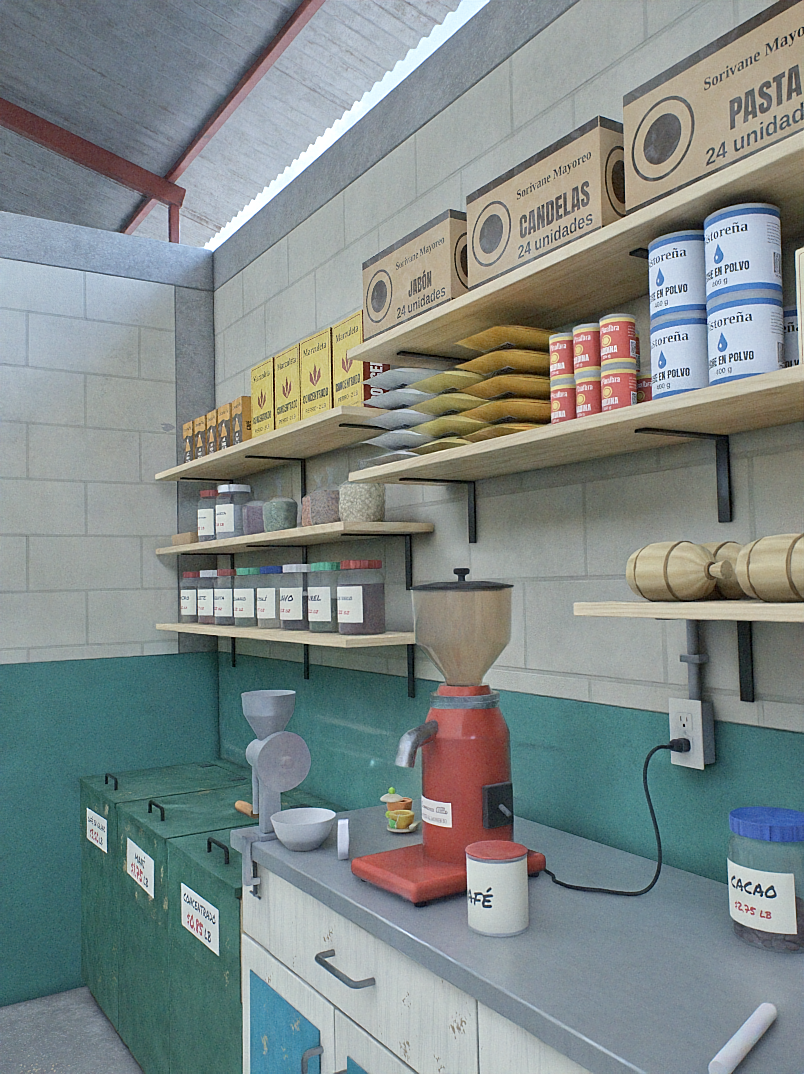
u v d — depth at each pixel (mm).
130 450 3525
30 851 3272
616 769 1815
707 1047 1041
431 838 1622
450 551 2303
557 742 1961
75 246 3462
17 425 3322
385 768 2563
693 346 1381
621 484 1809
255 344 3370
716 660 1614
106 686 3434
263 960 1889
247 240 3440
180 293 3661
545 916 1447
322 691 2894
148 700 3511
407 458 2076
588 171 1541
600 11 1874
